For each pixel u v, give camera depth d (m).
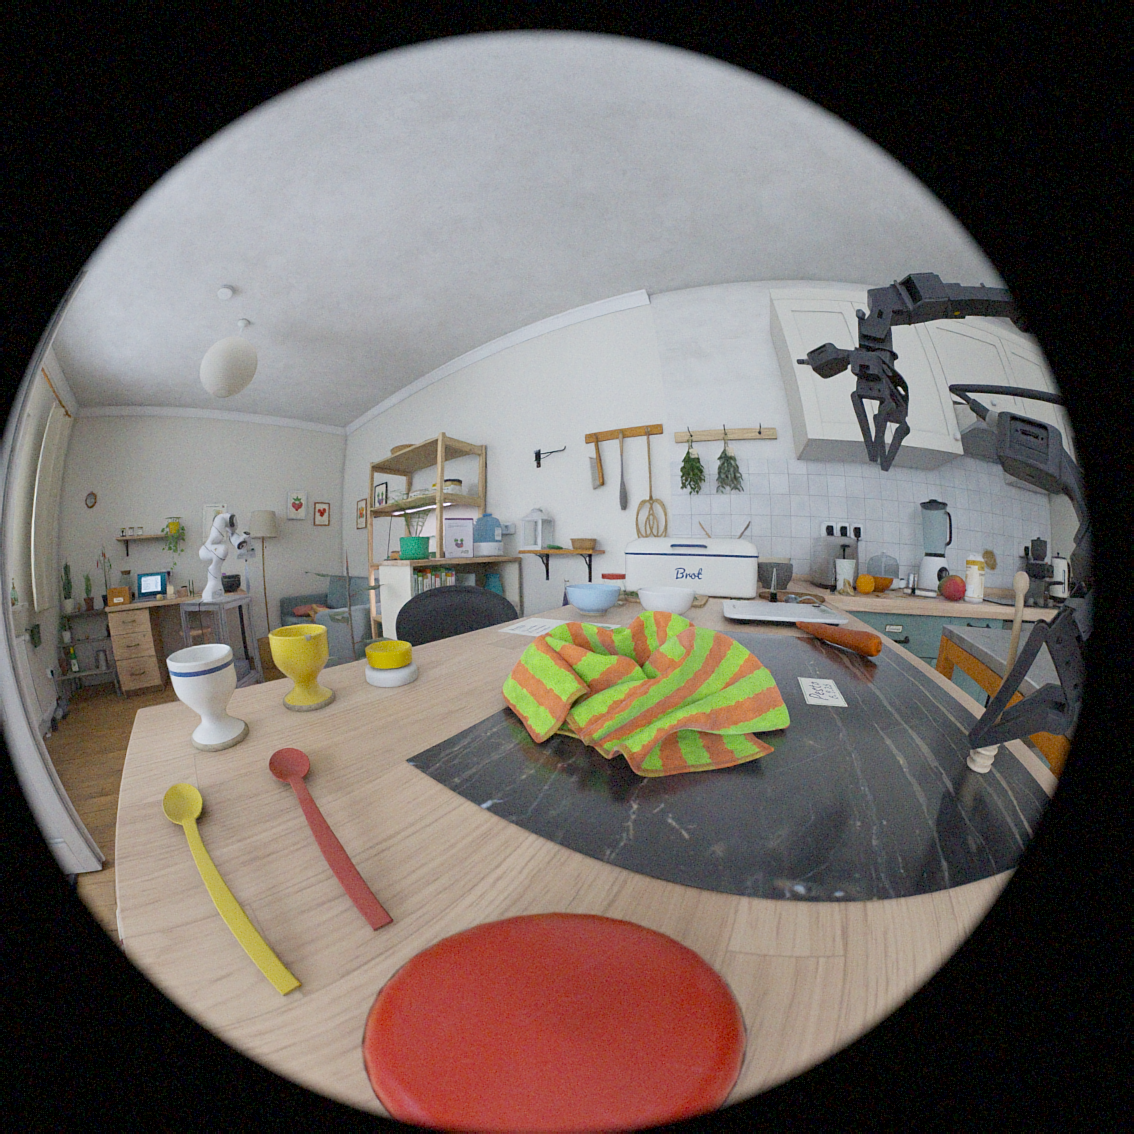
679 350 1.425
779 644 0.343
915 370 0.551
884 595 0.706
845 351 0.230
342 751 0.156
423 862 0.090
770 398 1.215
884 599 0.634
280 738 0.154
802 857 0.070
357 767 0.144
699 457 1.468
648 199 0.720
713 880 0.074
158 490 1.668
